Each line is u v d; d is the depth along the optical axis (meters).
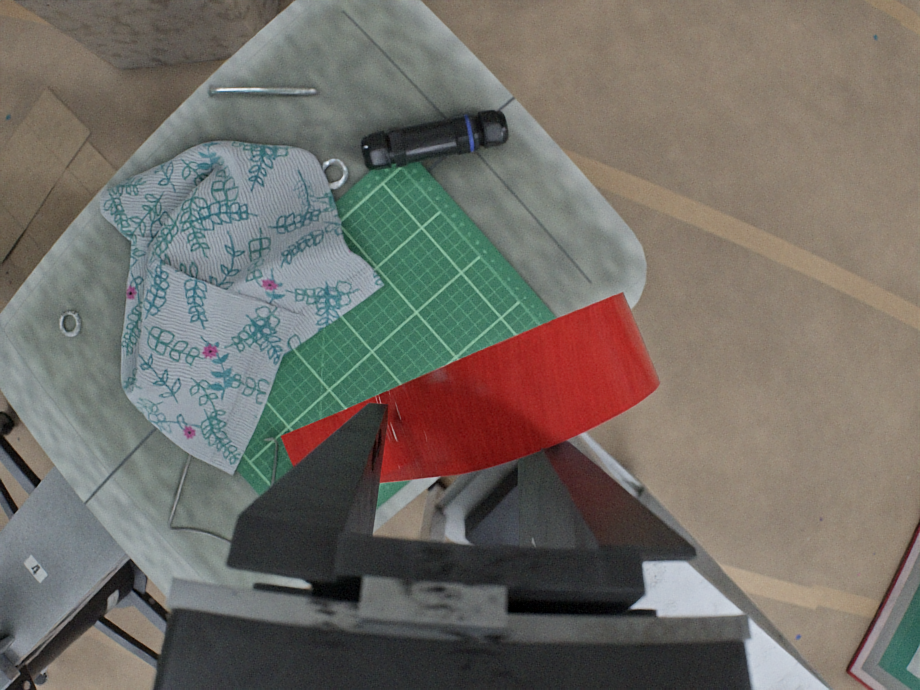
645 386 0.170
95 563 0.546
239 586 0.504
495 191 0.476
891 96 1.329
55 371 0.491
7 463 1.296
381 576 0.087
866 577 1.430
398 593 0.085
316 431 0.229
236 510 0.498
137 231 0.460
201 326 0.466
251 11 1.164
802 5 1.314
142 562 0.504
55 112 1.345
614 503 0.120
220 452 0.489
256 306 0.466
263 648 0.081
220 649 0.080
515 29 1.330
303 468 0.122
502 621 0.084
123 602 1.330
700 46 1.328
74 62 1.338
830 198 1.353
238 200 0.455
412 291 0.480
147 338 0.453
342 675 0.080
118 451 0.496
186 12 1.065
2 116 1.349
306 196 0.474
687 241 1.366
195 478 0.497
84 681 1.476
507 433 0.160
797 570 1.428
